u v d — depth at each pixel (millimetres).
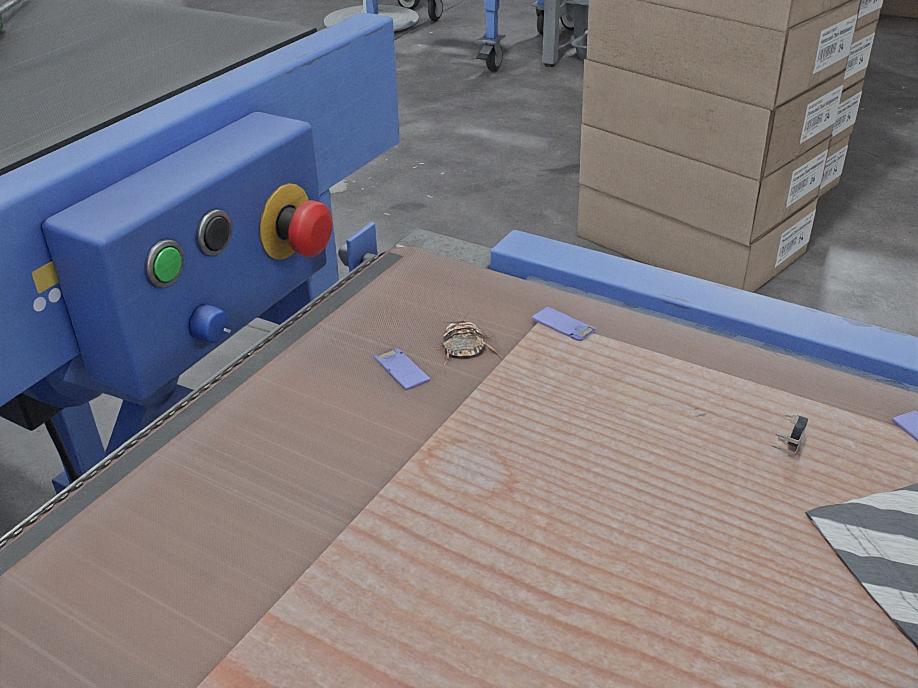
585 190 2186
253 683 344
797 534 399
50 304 568
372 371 506
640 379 491
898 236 2246
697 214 1980
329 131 770
